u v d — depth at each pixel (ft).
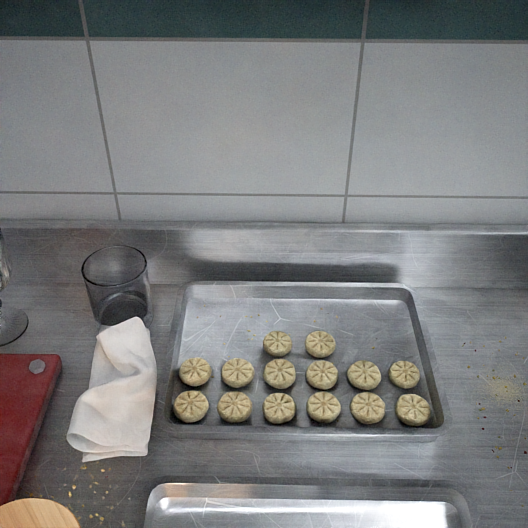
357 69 2.202
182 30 2.122
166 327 2.588
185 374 2.314
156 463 2.084
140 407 2.219
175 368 2.351
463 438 2.164
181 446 2.136
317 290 2.659
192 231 2.597
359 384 2.285
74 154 2.447
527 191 2.525
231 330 2.558
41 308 2.678
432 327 2.591
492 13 2.068
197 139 2.395
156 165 2.474
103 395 2.183
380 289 2.650
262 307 2.667
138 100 2.293
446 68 2.194
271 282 2.667
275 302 2.684
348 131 2.362
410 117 2.319
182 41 2.147
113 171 2.495
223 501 1.953
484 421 2.220
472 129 2.347
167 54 2.178
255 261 2.698
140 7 2.075
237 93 2.269
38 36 2.144
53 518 1.584
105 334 2.245
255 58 2.182
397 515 1.928
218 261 2.702
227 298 2.689
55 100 2.299
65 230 2.605
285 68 2.204
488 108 2.291
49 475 2.048
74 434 2.085
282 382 2.288
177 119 2.341
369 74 2.213
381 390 2.314
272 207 2.597
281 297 2.683
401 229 2.588
